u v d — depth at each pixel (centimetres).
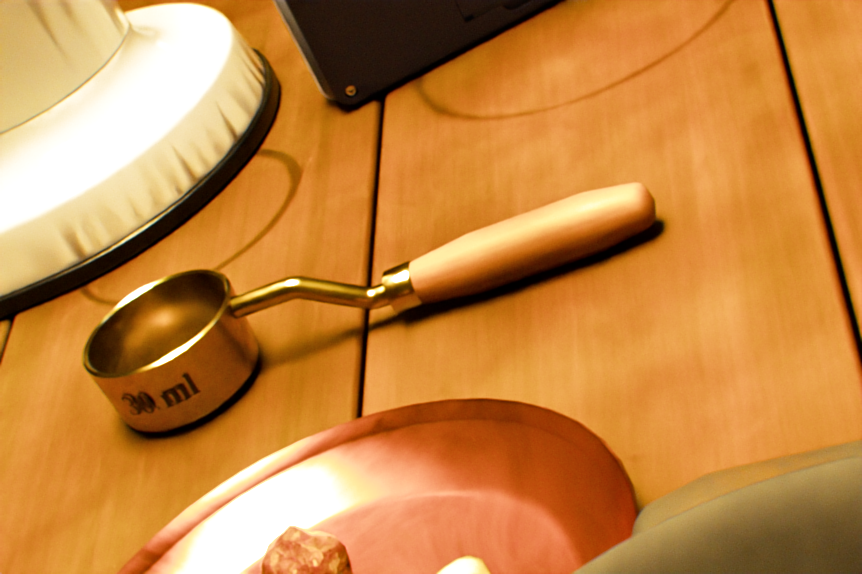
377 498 54.7
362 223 67.4
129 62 75.1
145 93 74.6
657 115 64.8
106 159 72.2
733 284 56.1
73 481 62.5
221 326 61.3
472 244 60.1
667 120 64.3
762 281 55.7
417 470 54.4
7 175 73.6
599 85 67.9
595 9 72.3
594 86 68.0
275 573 52.5
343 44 72.8
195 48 76.5
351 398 59.7
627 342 56.1
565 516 50.8
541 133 67.0
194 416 61.6
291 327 64.1
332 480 55.3
